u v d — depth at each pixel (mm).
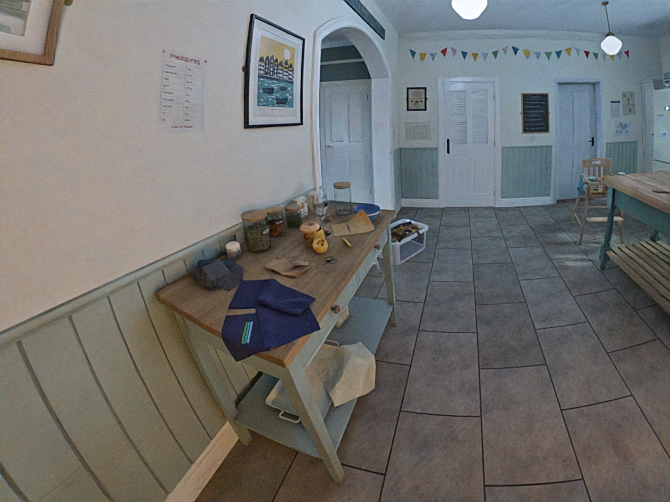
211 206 738
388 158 3432
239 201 896
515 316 1426
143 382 283
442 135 3894
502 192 3798
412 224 2569
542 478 396
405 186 3953
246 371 641
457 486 404
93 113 334
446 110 3913
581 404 665
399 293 1760
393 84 3714
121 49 404
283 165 1246
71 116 280
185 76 650
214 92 795
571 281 1725
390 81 3495
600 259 1824
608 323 1156
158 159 535
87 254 273
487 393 833
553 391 777
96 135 341
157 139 537
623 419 530
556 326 1256
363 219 1199
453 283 1903
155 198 505
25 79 187
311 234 924
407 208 3850
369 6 2635
